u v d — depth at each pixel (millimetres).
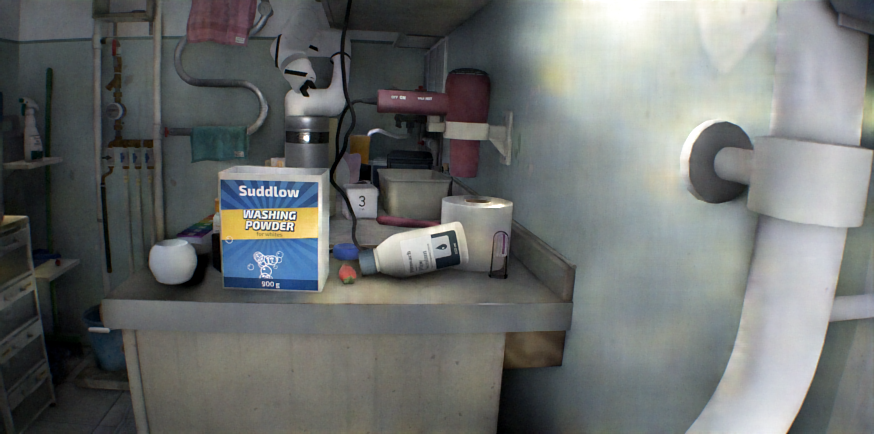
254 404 677
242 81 2111
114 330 1989
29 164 1742
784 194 95
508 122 992
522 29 935
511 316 689
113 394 1931
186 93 2166
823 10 87
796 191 93
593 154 647
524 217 917
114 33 2063
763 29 349
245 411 677
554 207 777
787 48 94
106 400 1882
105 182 2183
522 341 713
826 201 90
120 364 2039
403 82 2292
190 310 627
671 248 476
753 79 363
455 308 675
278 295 669
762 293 102
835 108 89
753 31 360
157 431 665
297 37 1314
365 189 1141
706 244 423
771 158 97
